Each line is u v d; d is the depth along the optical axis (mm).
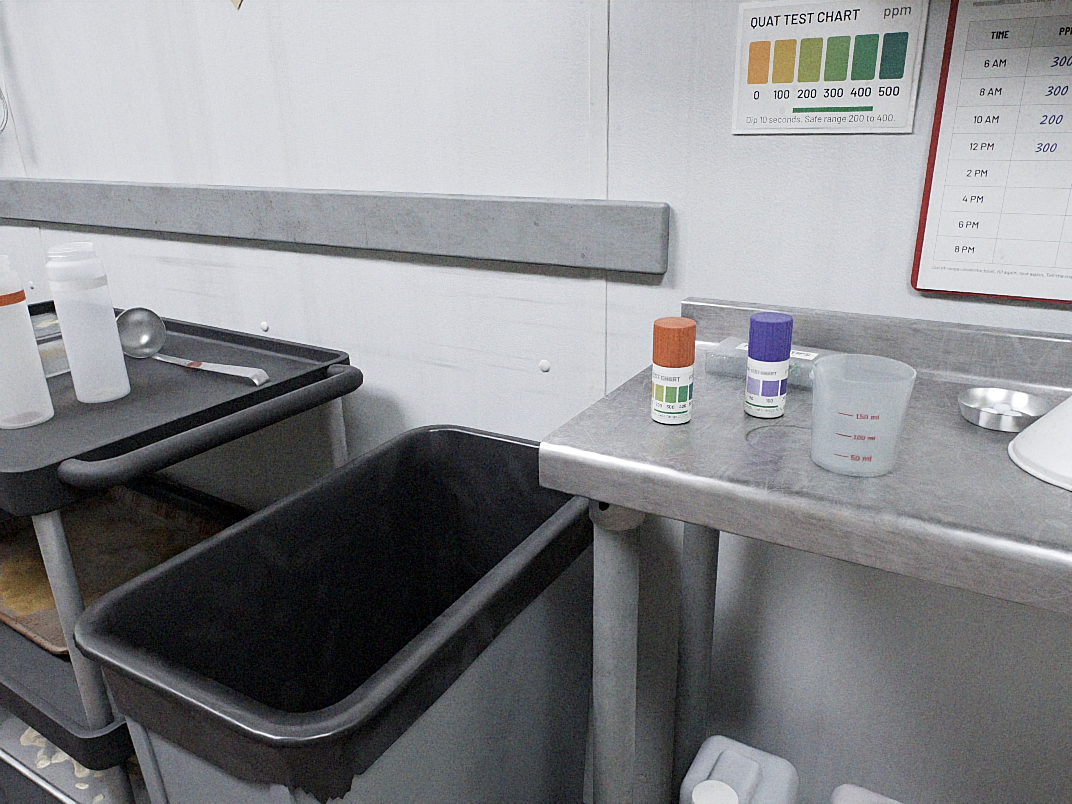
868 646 922
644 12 828
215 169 1238
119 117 1318
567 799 1061
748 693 1030
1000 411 657
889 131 744
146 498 1439
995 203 714
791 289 839
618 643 712
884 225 774
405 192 1047
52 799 1247
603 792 777
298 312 1242
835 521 530
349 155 1091
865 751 968
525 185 964
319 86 1080
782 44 767
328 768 588
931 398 707
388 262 1115
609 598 697
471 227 1003
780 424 659
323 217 1128
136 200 1335
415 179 1046
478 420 1121
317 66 1071
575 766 1063
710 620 943
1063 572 467
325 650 966
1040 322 732
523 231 965
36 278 1610
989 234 724
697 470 582
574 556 905
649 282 920
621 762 761
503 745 848
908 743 935
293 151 1142
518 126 944
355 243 1112
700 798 792
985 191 715
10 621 1094
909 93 726
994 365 730
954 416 666
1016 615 825
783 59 771
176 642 780
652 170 877
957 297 761
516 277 1013
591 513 682
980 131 703
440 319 1099
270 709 586
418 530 1101
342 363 1099
